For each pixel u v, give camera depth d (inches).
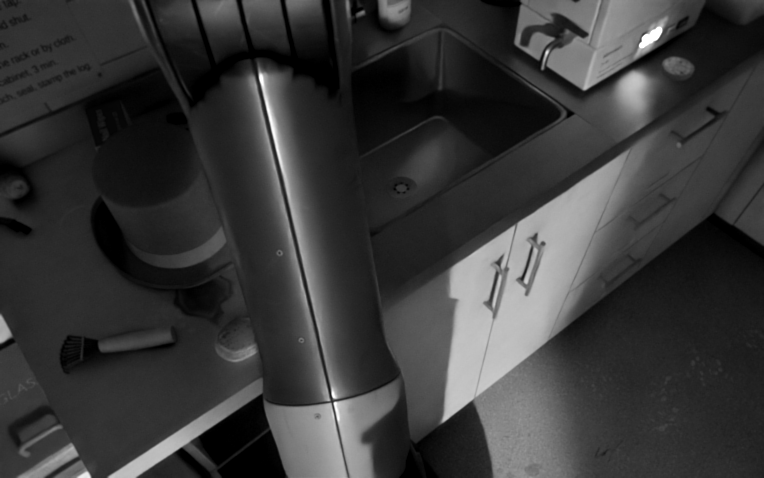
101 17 33.57
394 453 15.69
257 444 56.09
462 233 33.96
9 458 39.98
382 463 15.41
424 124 51.19
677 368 69.73
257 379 28.98
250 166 10.63
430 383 48.63
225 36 9.25
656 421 66.20
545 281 49.57
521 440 64.87
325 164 11.05
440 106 50.64
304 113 10.32
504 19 45.10
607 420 66.20
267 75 9.72
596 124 38.96
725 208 75.01
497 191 35.71
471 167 48.50
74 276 32.10
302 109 10.27
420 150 49.49
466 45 43.64
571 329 72.41
